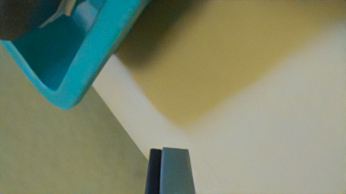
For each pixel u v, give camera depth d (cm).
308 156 16.9
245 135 18.7
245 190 20.7
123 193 27.0
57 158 26.3
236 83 17.5
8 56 26.5
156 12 18.4
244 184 20.5
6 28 15.5
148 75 21.1
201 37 17.4
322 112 15.4
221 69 17.6
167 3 17.7
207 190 22.9
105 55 15.5
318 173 17.0
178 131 21.9
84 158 26.7
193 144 21.6
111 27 14.2
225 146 20.0
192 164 22.6
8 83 26.2
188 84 19.5
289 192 18.7
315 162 16.8
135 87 22.4
